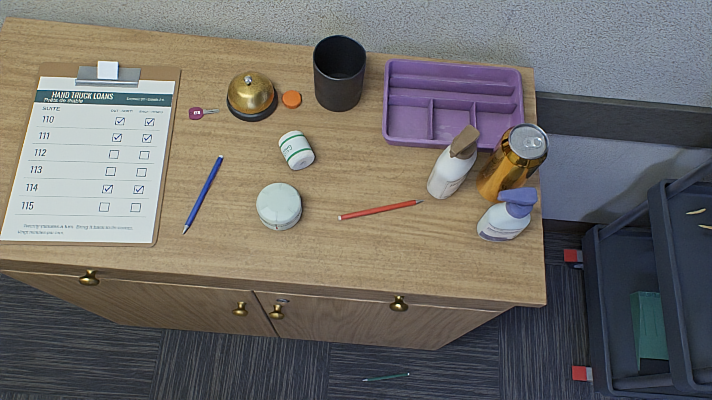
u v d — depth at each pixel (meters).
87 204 0.827
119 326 1.615
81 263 0.798
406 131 0.906
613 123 1.134
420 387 1.601
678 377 1.128
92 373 1.564
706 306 1.203
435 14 0.891
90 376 1.560
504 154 0.745
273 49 0.953
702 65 0.963
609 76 1.011
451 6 0.871
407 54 0.994
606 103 1.069
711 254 1.248
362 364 1.615
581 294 1.732
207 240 0.822
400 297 0.898
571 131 1.176
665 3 0.833
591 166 1.356
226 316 1.260
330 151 0.888
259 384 1.579
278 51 0.952
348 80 0.826
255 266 0.812
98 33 0.944
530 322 1.690
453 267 0.829
